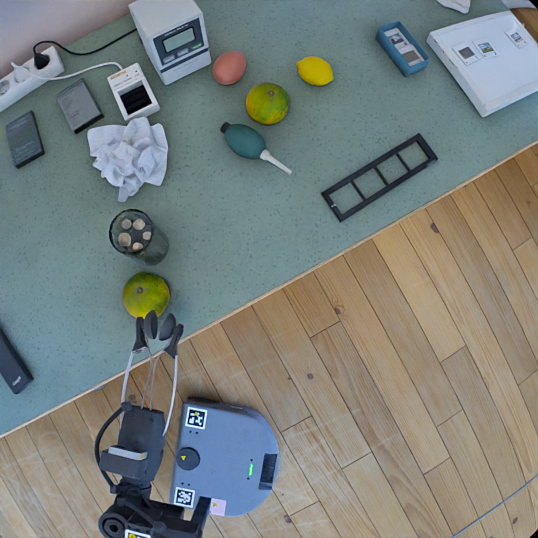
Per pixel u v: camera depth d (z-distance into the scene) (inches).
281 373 58.11
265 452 50.56
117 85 31.80
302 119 32.35
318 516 55.10
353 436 56.75
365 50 33.30
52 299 30.52
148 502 20.56
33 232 31.27
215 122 32.37
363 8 34.00
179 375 58.16
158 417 22.26
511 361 57.88
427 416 56.99
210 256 30.88
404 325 58.88
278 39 33.47
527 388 57.22
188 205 31.43
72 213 31.45
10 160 32.20
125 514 18.81
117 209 31.45
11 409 29.31
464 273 59.85
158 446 21.97
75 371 29.75
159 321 30.24
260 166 31.82
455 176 31.64
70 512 55.13
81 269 30.82
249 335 58.88
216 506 49.53
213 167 31.84
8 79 31.70
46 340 30.08
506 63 31.81
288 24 33.71
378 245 60.52
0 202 31.68
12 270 30.86
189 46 29.51
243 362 58.37
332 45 33.37
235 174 31.74
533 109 32.60
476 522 54.25
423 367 58.00
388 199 31.39
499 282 59.62
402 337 58.65
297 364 58.27
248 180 31.67
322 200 31.41
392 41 32.68
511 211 61.16
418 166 31.41
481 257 60.16
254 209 31.35
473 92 31.46
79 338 30.09
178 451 52.81
